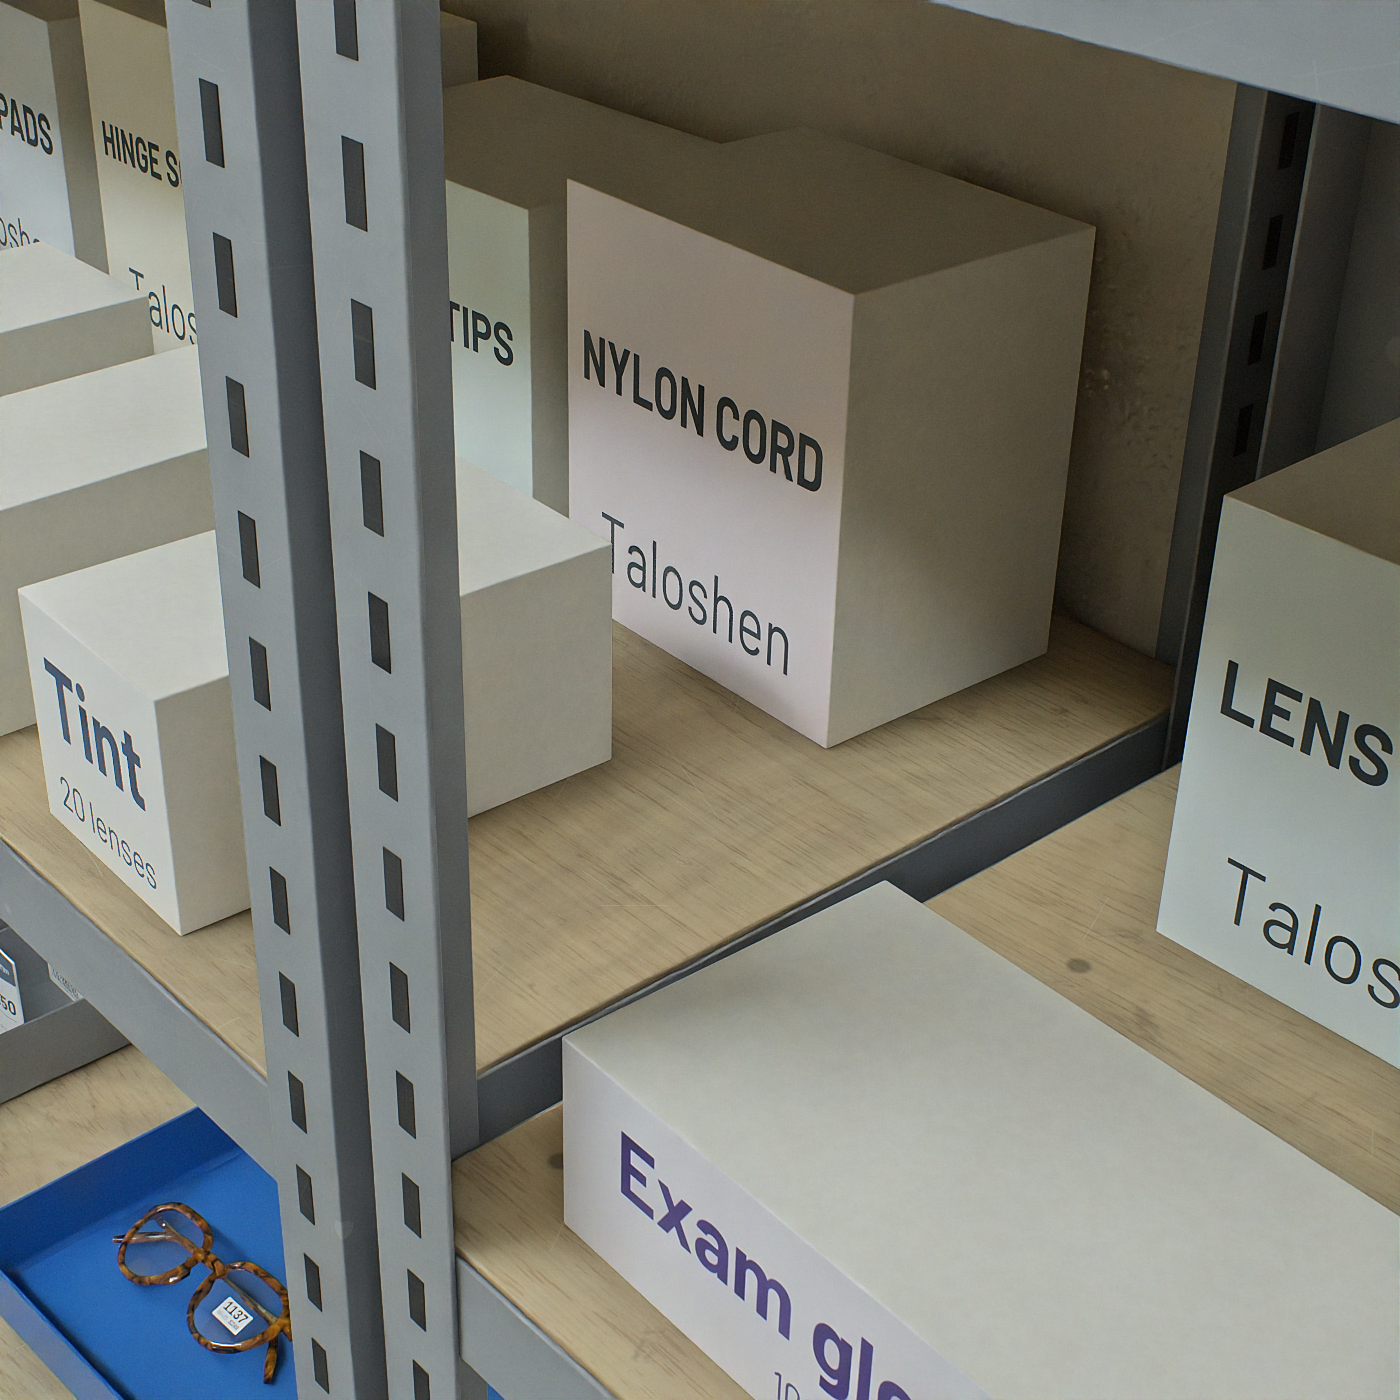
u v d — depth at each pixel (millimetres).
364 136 491
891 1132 593
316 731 610
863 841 838
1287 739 720
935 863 851
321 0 486
